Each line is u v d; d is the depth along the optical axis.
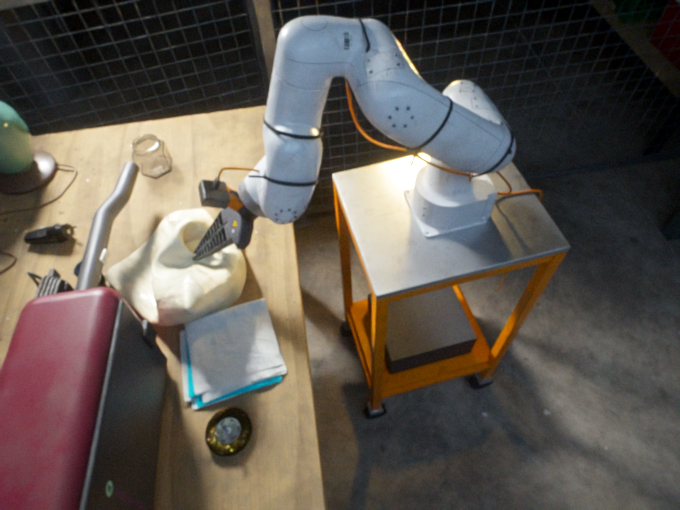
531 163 2.098
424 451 1.433
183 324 0.871
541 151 2.137
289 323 0.861
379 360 1.100
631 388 1.511
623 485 1.357
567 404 1.492
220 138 1.163
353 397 1.538
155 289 0.825
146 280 0.923
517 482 1.373
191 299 0.758
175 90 2.545
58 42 2.334
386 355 1.324
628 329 1.626
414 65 2.563
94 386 0.580
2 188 1.078
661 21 1.976
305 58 0.576
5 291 0.934
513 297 1.718
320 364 1.609
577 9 2.784
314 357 1.625
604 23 2.186
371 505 1.358
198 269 0.846
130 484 0.607
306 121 0.647
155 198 1.058
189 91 2.534
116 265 0.930
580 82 2.401
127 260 0.946
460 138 0.609
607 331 1.625
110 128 1.206
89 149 1.164
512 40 2.645
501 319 1.671
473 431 1.459
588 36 2.624
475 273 0.871
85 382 0.577
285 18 2.908
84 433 0.543
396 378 1.343
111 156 1.145
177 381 0.809
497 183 0.981
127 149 1.157
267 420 0.763
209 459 0.733
